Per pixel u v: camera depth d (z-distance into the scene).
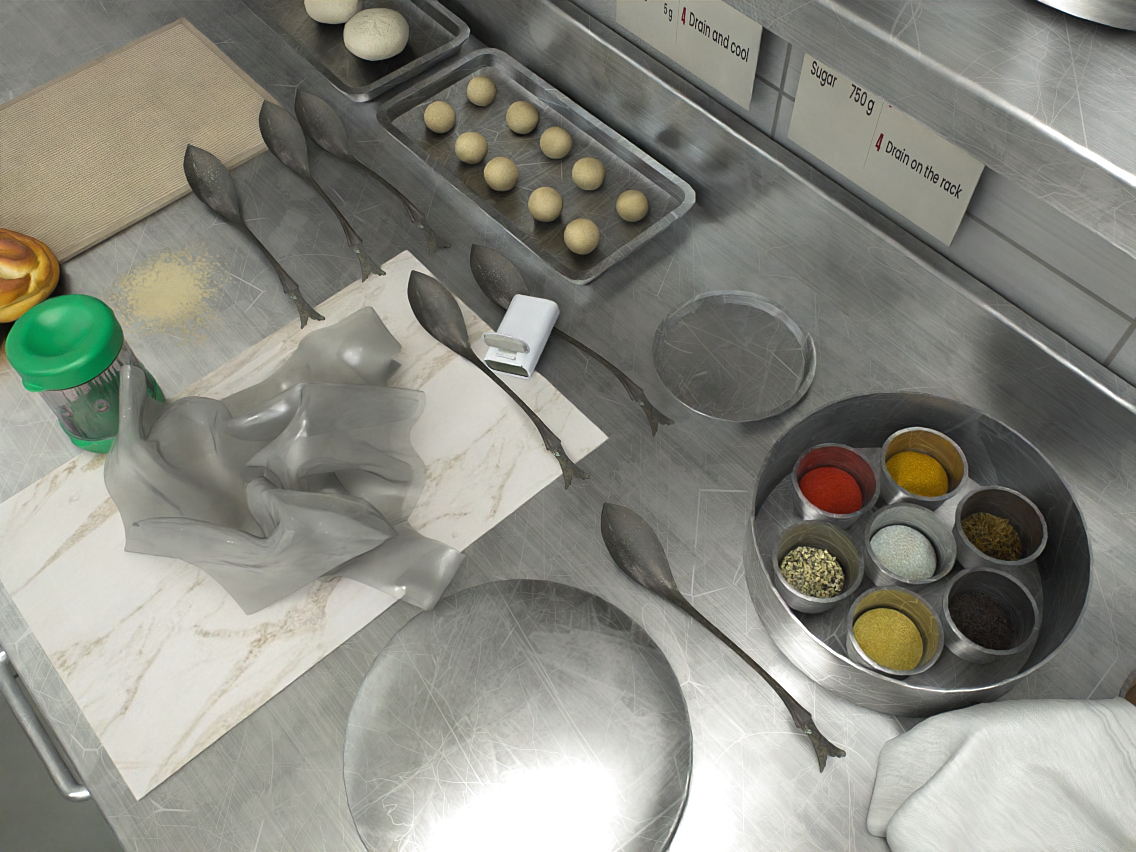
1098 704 0.597
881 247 0.753
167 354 0.823
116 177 0.928
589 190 0.909
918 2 0.346
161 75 1.005
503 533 0.730
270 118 0.939
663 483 0.750
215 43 1.037
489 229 0.891
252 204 0.912
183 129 0.961
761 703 0.660
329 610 0.698
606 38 0.873
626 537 0.709
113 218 0.900
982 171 0.650
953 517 0.726
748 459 0.759
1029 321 0.699
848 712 0.656
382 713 0.638
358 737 0.632
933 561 0.680
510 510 0.737
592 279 0.847
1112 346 0.670
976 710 0.603
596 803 0.606
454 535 0.727
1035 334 0.693
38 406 0.798
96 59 1.020
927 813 0.585
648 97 0.867
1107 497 0.722
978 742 0.590
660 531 0.728
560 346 0.820
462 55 1.020
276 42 1.036
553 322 0.807
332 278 0.863
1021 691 0.661
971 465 0.738
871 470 0.697
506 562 0.717
